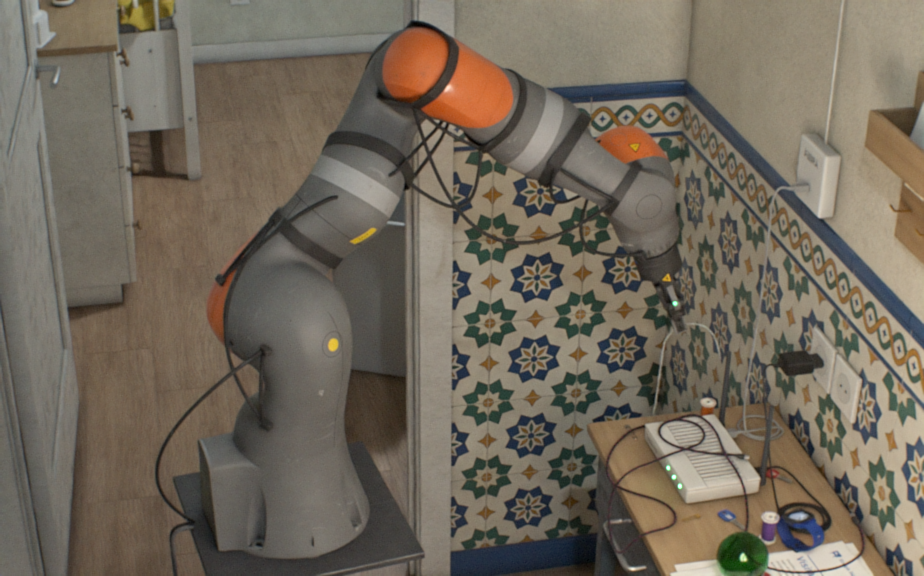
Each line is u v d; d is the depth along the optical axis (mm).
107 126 4400
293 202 2217
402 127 2273
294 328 2137
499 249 3142
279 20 6622
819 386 2551
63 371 3861
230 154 5726
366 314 4243
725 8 2807
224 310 2195
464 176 3046
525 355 3280
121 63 4996
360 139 2203
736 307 2898
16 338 3114
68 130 4379
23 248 3280
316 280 2185
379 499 2444
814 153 2419
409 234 3116
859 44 2286
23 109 3368
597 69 3000
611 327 3295
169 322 4581
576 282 3221
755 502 2462
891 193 2232
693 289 3128
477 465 3390
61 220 4505
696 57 2983
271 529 2291
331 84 6402
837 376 2455
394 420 4123
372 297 4210
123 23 5172
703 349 3101
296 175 5560
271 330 2143
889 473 2318
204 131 5927
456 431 3334
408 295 3183
